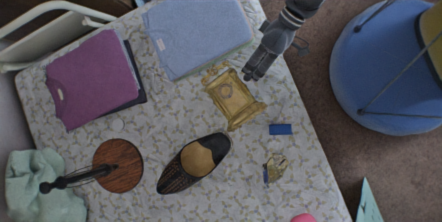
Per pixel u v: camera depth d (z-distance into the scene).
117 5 1.331
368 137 1.422
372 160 1.418
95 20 1.138
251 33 0.919
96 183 1.083
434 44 1.109
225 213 0.991
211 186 1.000
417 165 1.377
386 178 1.405
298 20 0.754
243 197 0.980
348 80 1.272
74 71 1.014
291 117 0.950
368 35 1.253
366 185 1.370
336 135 1.451
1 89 1.146
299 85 1.486
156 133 1.038
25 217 0.975
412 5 1.217
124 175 1.041
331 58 1.393
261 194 0.969
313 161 0.939
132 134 1.056
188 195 1.015
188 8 0.961
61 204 0.996
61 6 0.879
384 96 1.241
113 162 1.049
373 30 1.249
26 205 0.932
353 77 1.266
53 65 1.035
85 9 0.990
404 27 1.224
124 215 1.061
